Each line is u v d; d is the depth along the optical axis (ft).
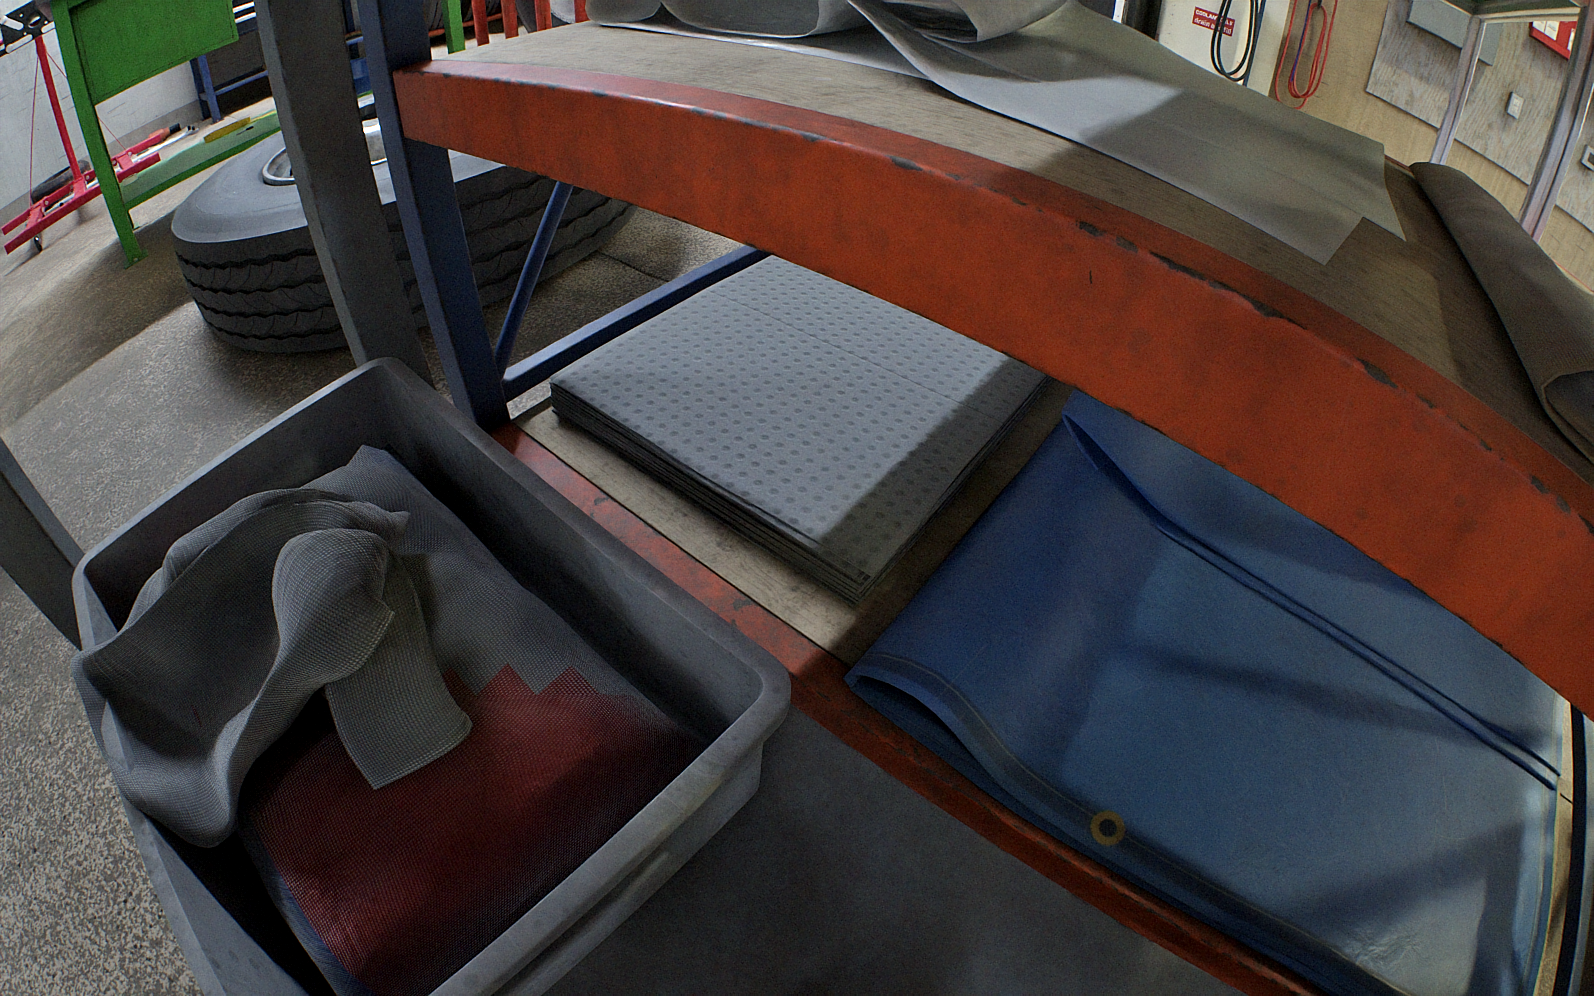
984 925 1.038
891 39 1.055
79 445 2.841
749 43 1.313
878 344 2.418
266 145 3.925
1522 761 1.210
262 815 0.834
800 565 1.877
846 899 1.086
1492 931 0.887
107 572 1.099
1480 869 1.035
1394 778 1.311
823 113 0.876
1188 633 1.711
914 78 1.101
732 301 2.608
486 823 0.882
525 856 0.898
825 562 1.804
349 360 3.300
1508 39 4.796
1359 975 0.946
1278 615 1.738
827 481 1.937
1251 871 1.203
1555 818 1.064
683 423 2.101
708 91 0.966
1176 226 0.675
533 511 1.261
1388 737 1.403
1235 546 1.902
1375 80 7.146
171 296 4.087
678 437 2.056
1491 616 0.472
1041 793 1.398
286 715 0.837
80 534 2.366
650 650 1.235
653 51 1.263
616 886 0.868
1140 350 0.672
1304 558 1.865
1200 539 1.929
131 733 0.839
